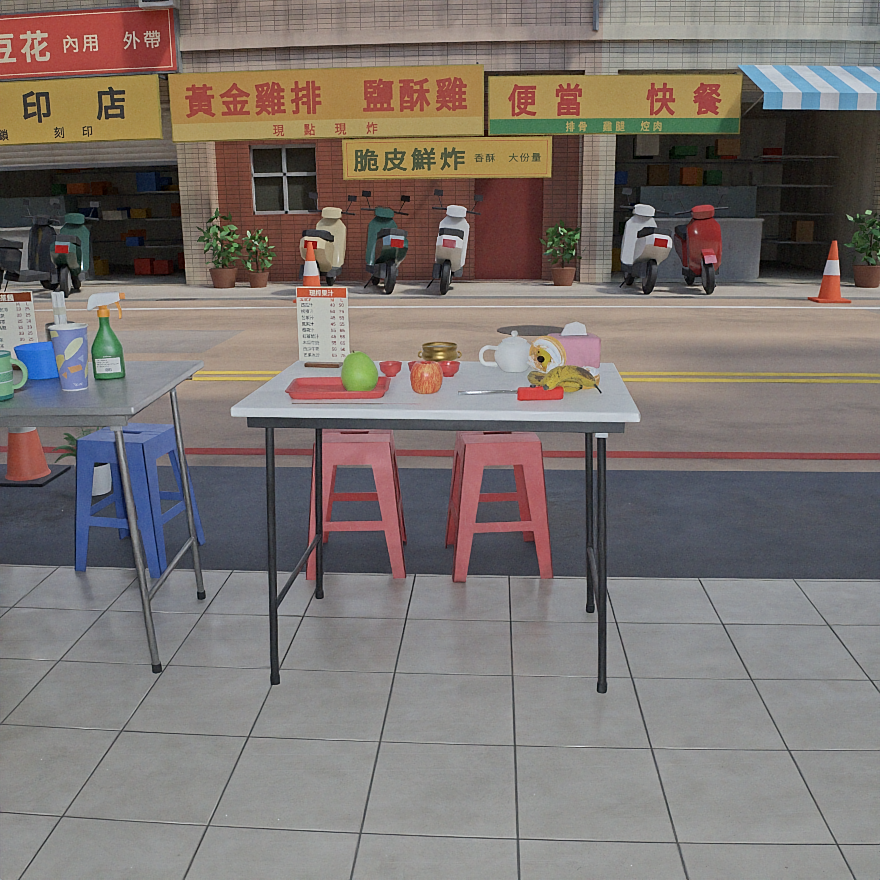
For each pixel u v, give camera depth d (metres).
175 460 3.004
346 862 1.578
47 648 2.357
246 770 1.843
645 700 2.087
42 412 1.977
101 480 3.592
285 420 1.969
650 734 1.952
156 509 2.793
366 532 3.181
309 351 2.422
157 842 1.627
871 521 3.214
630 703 2.077
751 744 1.905
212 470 3.936
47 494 3.629
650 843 1.613
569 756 1.880
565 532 3.158
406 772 1.834
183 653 2.332
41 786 1.785
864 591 2.641
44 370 2.282
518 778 1.809
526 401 1.974
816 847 1.586
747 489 3.593
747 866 1.546
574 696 2.111
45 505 3.495
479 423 1.925
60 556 2.983
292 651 2.341
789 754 1.867
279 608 2.591
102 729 1.991
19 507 3.474
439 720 2.021
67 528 3.243
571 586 2.719
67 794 1.761
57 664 2.273
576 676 2.203
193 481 3.783
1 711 2.056
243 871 1.555
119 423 2.006
